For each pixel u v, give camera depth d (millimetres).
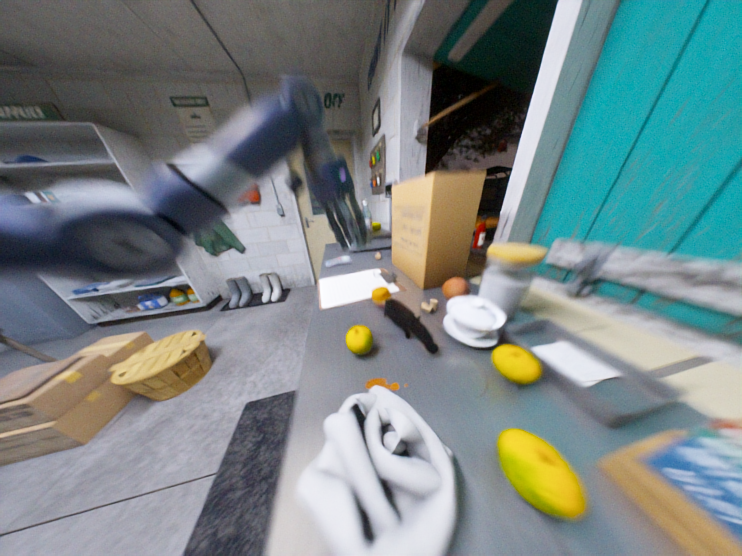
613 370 271
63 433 887
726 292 264
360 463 171
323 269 818
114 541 657
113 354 1153
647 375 240
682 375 262
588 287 410
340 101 1796
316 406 260
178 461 858
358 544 132
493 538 150
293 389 1155
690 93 277
